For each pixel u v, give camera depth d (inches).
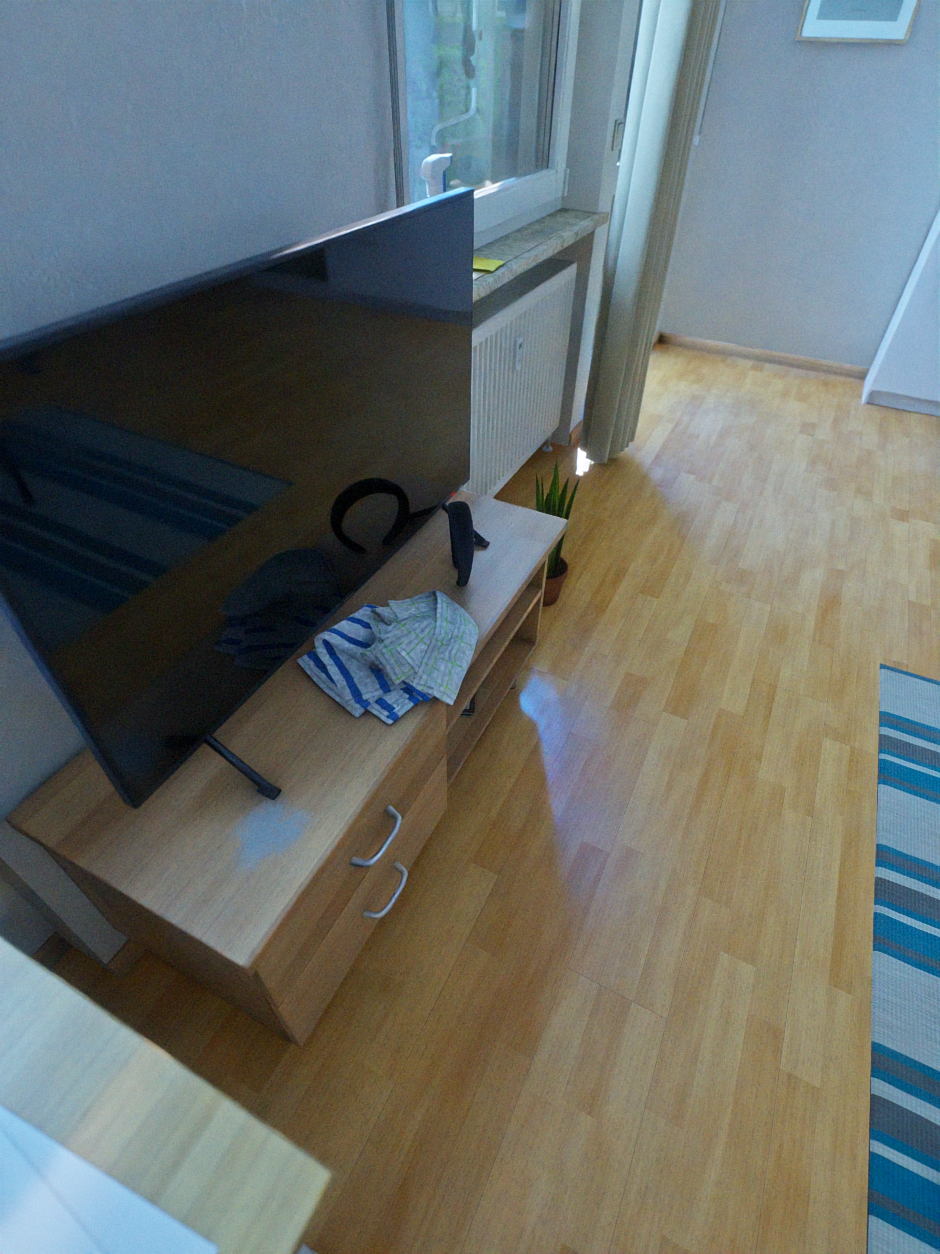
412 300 38.34
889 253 117.89
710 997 46.78
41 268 27.45
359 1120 41.12
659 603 78.86
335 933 38.12
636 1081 42.95
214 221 34.21
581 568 83.66
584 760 61.71
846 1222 38.05
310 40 35.99
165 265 32.50
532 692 67.89
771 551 87.27
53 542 22.98
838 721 65.86
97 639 25.98
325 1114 41.31
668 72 68.41
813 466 104.71
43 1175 17.27
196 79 30.87
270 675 37.62
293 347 30.66
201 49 30.62
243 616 33.69
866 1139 40.94
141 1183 17.21
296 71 35.82
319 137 38.80
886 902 51.85
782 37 107.33
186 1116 18.28
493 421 78.19
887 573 84.21
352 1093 42.15
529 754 62.09
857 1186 39.26
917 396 117.66
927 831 56.57
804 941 49.80
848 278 122.79
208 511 29.15
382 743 37.56
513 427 84.92
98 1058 19.26
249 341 28.12
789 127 113.65
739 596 80.16
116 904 37.01
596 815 57.42
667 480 100.50
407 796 41.86
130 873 31.55
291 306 29.69
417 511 47.73
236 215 35.31
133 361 23.52
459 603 46.79
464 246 41.69
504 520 54.78
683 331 141.39
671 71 68.27
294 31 34.88
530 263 68.27
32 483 21.65
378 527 43.33
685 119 74.21
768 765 61.72
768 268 127.51
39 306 27.85
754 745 63.42
